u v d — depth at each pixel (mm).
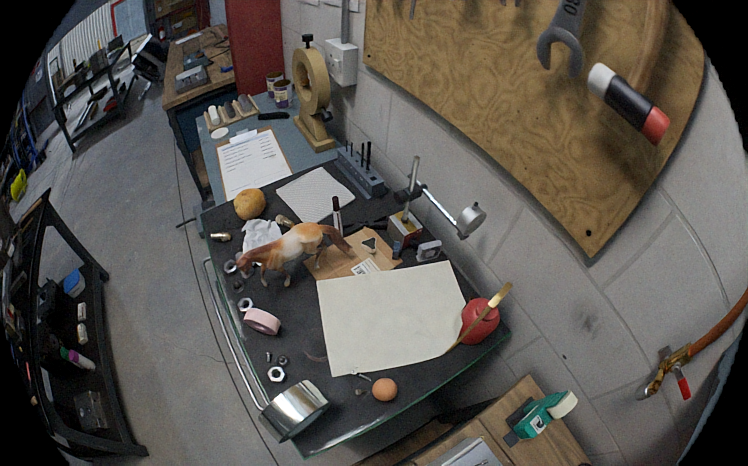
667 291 261
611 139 273
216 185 878
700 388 173
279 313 607
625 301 340
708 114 125
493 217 567
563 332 489
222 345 1437
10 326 316
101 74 2124
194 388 1268
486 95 428
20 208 1859
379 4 515
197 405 1215
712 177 153
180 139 1551
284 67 1277
